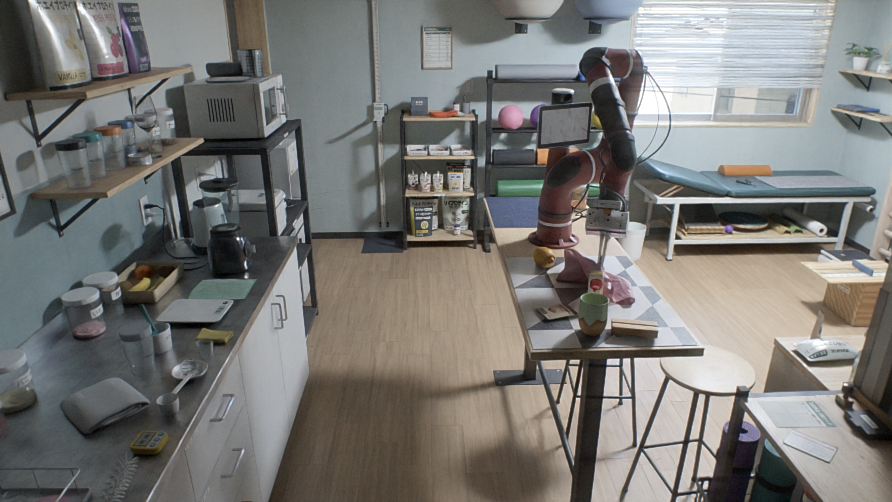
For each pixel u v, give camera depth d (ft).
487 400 10.017
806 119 16.619
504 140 16.338
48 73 5.648
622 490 8.082
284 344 8.539
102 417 4.963
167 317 6.709
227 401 6.100
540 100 15.978
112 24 6.685
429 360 11.175
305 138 16.114
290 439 9.096
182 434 4.926
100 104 7.284
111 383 5.385
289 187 12.100
